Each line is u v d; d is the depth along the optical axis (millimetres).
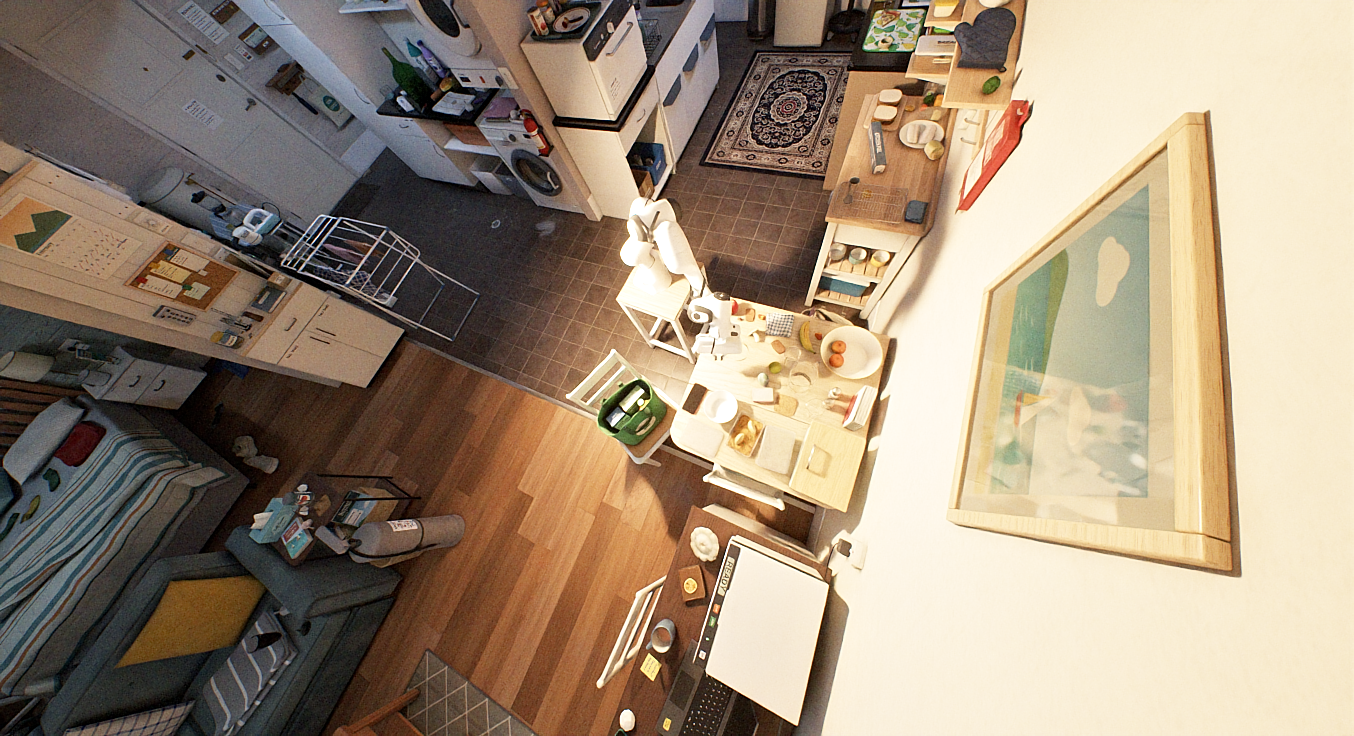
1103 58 651
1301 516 246
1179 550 295
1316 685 217
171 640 1724
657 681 1233
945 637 582
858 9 3384
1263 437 280
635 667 1262
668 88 2644
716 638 1044
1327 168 290
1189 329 343
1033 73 940
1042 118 815
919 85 1911
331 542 1718
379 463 2711
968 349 824
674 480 2189
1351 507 226
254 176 3569
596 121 2274
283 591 1835
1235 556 274
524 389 2675
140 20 2786
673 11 2593
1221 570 279
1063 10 875
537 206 3429
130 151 2912
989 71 1097
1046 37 927
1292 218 304
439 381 2884
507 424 2596
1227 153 377
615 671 1303
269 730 1774
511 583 2170
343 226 4022
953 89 1101
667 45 2463
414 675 2087
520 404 2636
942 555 665
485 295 3134
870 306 2151
